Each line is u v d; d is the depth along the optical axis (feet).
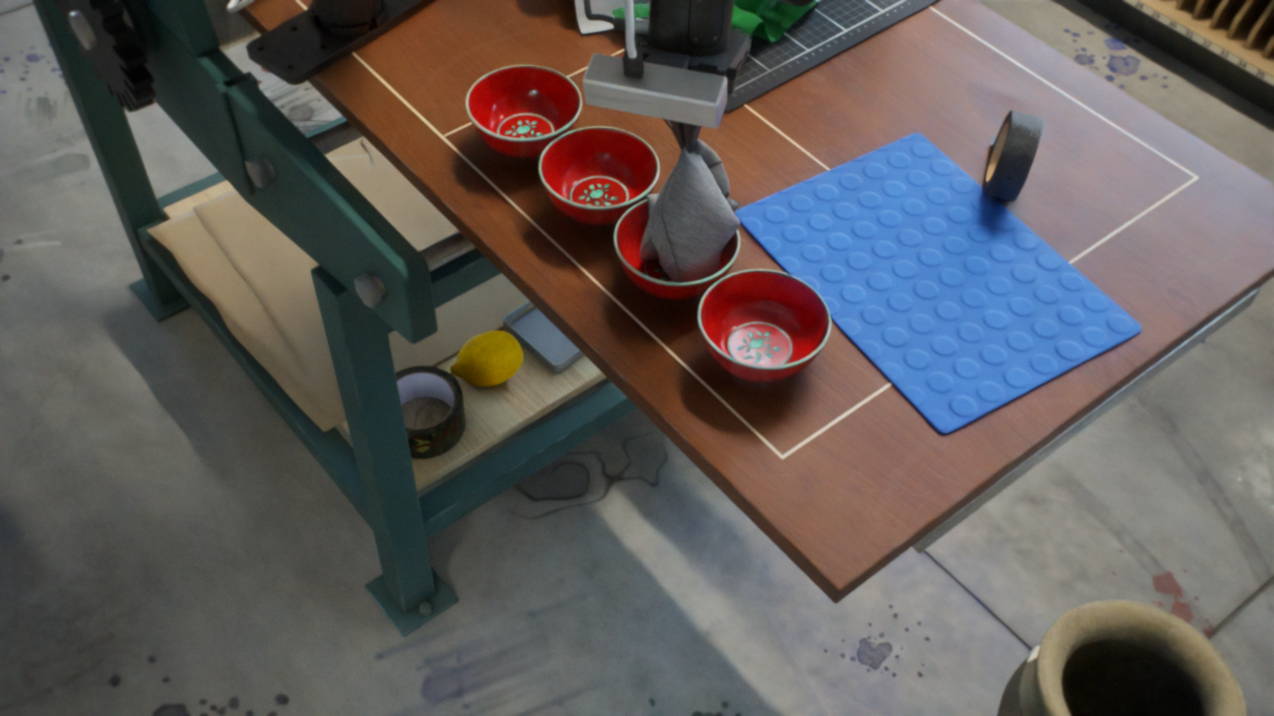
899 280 3.578
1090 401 3.342
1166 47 8.773
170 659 5.899
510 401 6.027
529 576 6.193
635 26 3.065
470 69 4.118
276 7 4.286
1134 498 6.560
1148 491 6.588
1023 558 6.324
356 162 6.989
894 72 4.156
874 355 3.408
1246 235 3.727
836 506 3.121
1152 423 6.857
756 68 4.141
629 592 6.152
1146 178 3.868
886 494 3.146
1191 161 3.917
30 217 7.601
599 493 6.496
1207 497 6.576
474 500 5.816
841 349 3.430
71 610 6.043
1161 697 5.701
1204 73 8.647
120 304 7.204
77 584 6.126
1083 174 3.874
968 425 3.283
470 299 6.398
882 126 3.992
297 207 4.338
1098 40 8.877
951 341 3.444
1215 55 8.525
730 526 6.393
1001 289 3.565
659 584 6.182
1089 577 6.270
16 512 6.363
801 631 6.047
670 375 3.361
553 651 5.954
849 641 6.022
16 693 5.792
